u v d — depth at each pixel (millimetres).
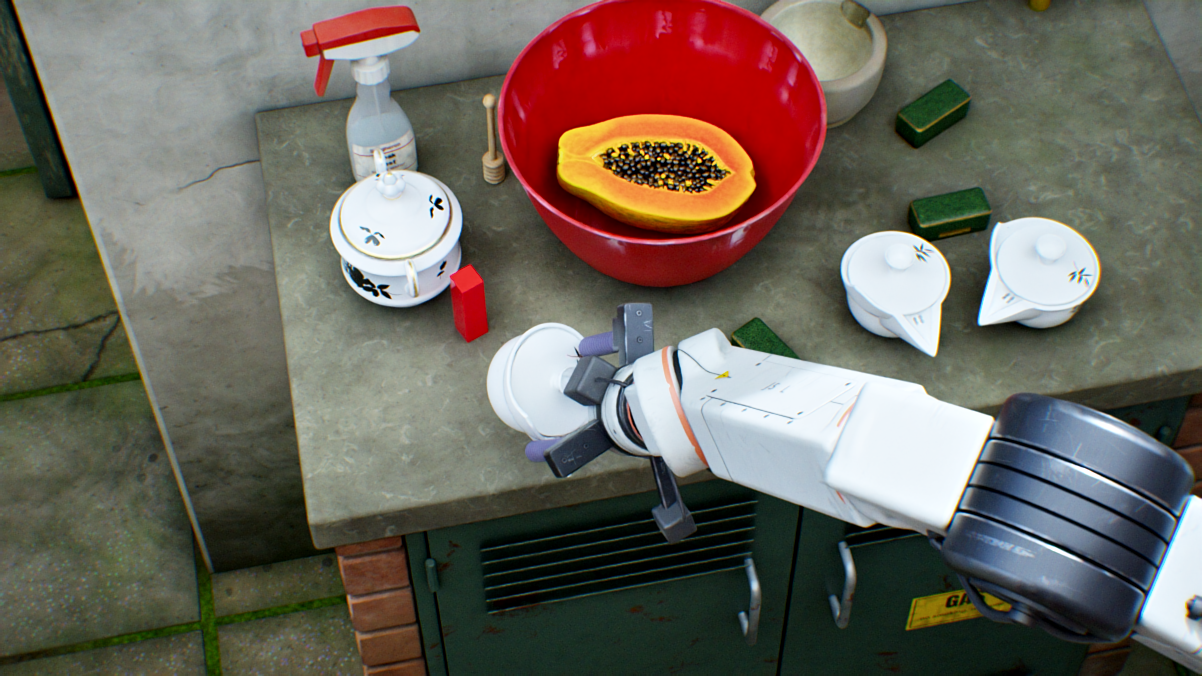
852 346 1811
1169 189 1908
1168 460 1016
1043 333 1817
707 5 1848
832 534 1963
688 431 1366
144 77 1913
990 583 1035
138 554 2679
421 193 1776
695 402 1313
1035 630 2237
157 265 2138
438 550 1839
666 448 1372
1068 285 1772
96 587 2652
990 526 1024
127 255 2115
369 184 1787
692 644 2097
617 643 2061
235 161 2032
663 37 1879
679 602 2015
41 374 2841
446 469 1743
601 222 1886
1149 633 1065
